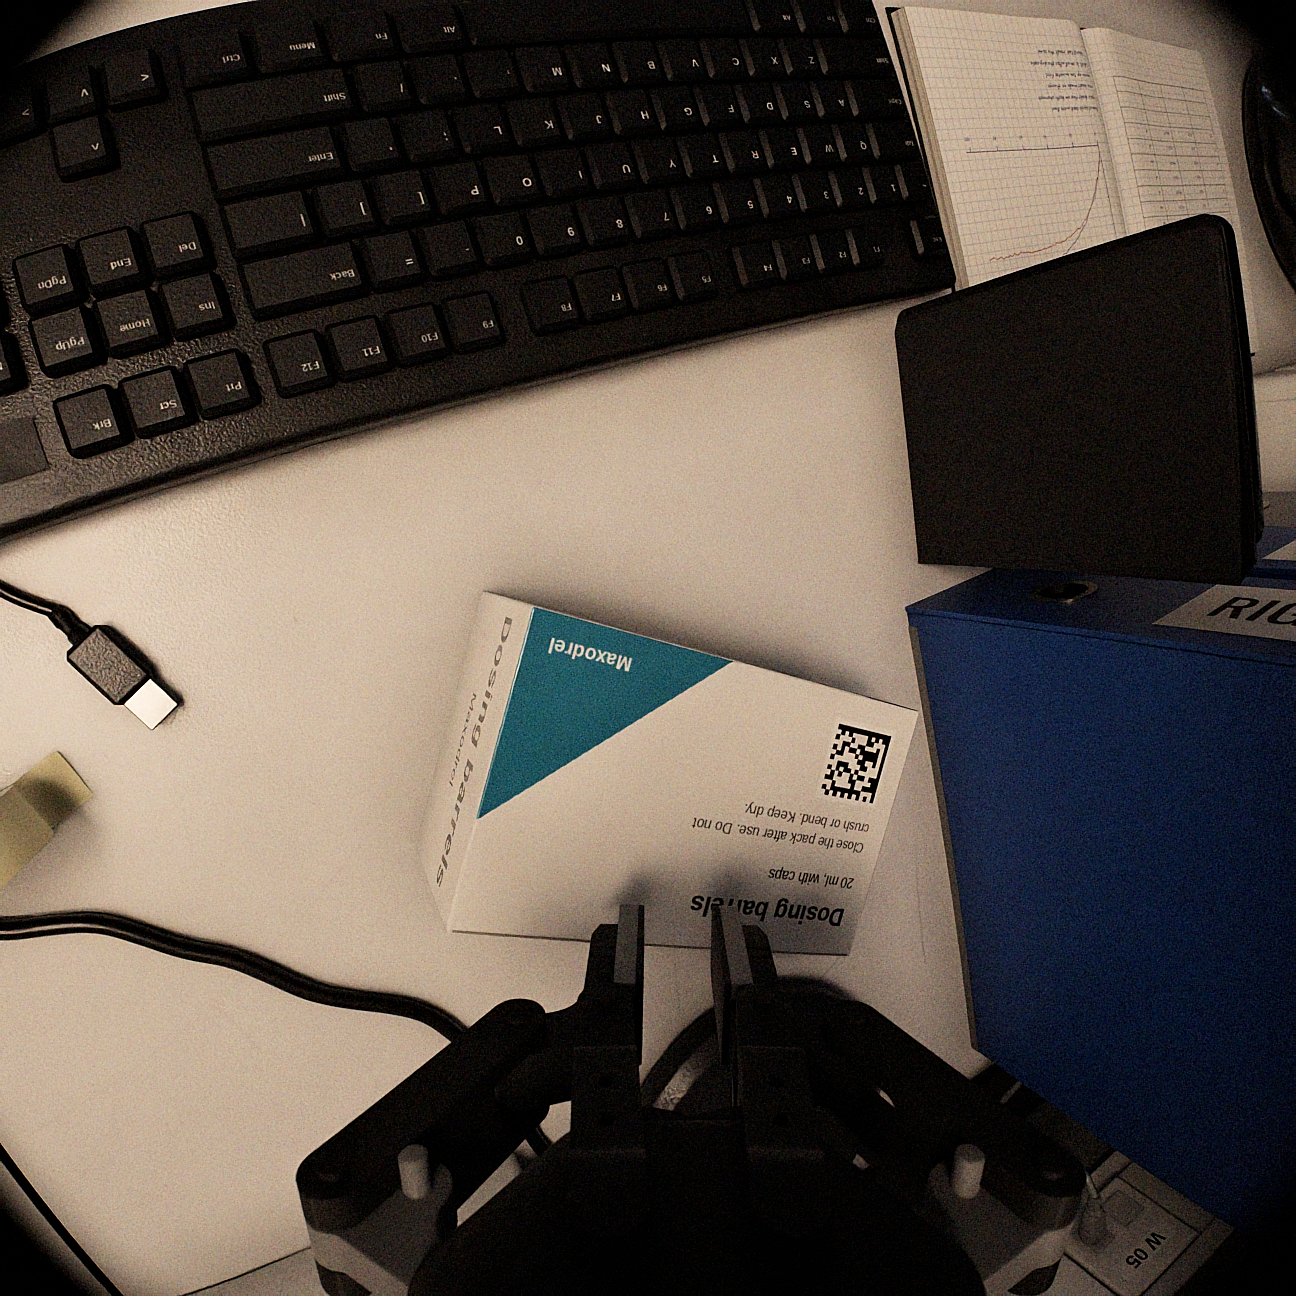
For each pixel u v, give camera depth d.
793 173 0.285
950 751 0.373
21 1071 0.227
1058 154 0.364
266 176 0.209
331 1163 0.110
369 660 0.264
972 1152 0.116
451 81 0.229
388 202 0.225
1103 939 0.318
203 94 0.200
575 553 0.292
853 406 0.338
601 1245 0.094
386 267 0.226
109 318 0.195
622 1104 0.122
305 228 0.215
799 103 0.283
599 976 0.174
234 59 0.202
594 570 0.296
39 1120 0.231
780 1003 0.157
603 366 0.271
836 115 0.291
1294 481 0.440
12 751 0.219
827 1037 0.150
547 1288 0.094
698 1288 0.094
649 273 0.262
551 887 0.229
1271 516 0.357
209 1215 0.261
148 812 0.239
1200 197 0.428
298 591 0.251
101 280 0.194
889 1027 0.148
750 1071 0.130
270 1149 0.269
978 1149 0.116
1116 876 0.301
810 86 0.287
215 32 0.204
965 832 0.383
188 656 0.239
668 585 0.311
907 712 0.282
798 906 0.272
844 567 0.348
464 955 0.294
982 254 0.350
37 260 0.186
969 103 0.336
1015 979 0.383
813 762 0.266
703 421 0.307
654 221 0.261
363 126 0.220
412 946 0.284
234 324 0.215
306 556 0.251
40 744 0.222
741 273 0.278
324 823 0.265
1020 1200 0.109
